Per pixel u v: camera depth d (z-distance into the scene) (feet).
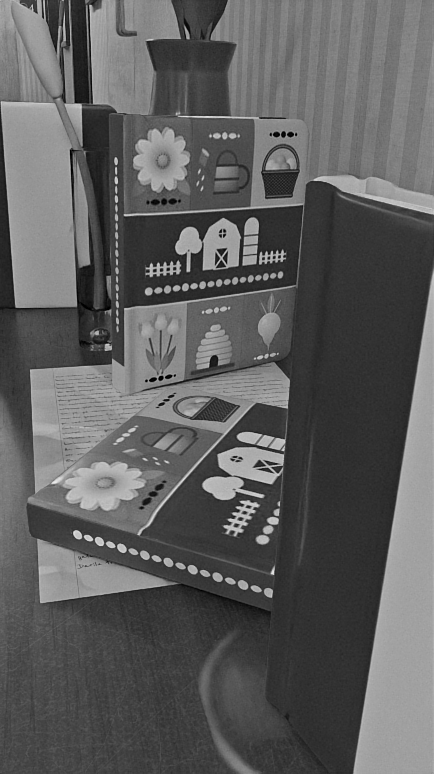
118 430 1.458
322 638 0.808
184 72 2.184
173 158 1.681
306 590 0.821
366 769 0.780
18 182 2.318
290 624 0.880
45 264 2.433
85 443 1.610
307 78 2.634
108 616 1.106
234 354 1.991
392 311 0.619
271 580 1.079
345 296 0.669
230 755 0.887
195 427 1.472
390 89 2.051
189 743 0.901
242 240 1.872
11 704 0.948
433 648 0.653
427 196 0.665
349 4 2.263
